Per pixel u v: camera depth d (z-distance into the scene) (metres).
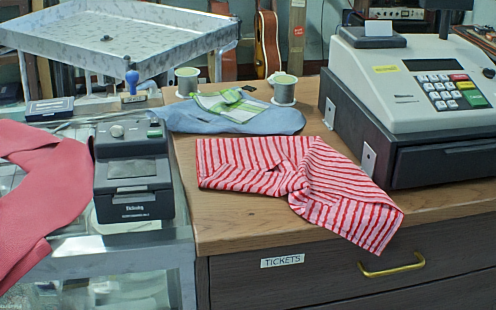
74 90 2.970
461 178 0.886
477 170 0.887
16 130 1.001
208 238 0.767
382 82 0.906
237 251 0.785
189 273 0.809
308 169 0.908
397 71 0.935
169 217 0.792
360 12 3.254
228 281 0.830
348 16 3.253
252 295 0.858
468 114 0.869
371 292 0.927
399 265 0.909
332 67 1.063
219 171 0.914
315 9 3.546
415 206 0.846
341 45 1.007
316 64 3.756
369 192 0.866
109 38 2.198
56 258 0.732
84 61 1.874
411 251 0.899
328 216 0.814
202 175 0.905
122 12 2.480
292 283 0.866
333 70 1.059
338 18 3.616
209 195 0.861
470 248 0.939
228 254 0.802
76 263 0.744
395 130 0.846
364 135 0.923
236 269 0.821
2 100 2.947
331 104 1.057
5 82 3.274
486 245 0.948
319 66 3.769
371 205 0.842
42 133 0.981
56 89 2.909
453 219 0.886
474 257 0.956
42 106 1.100
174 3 3.306
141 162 0.805
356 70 0.951
